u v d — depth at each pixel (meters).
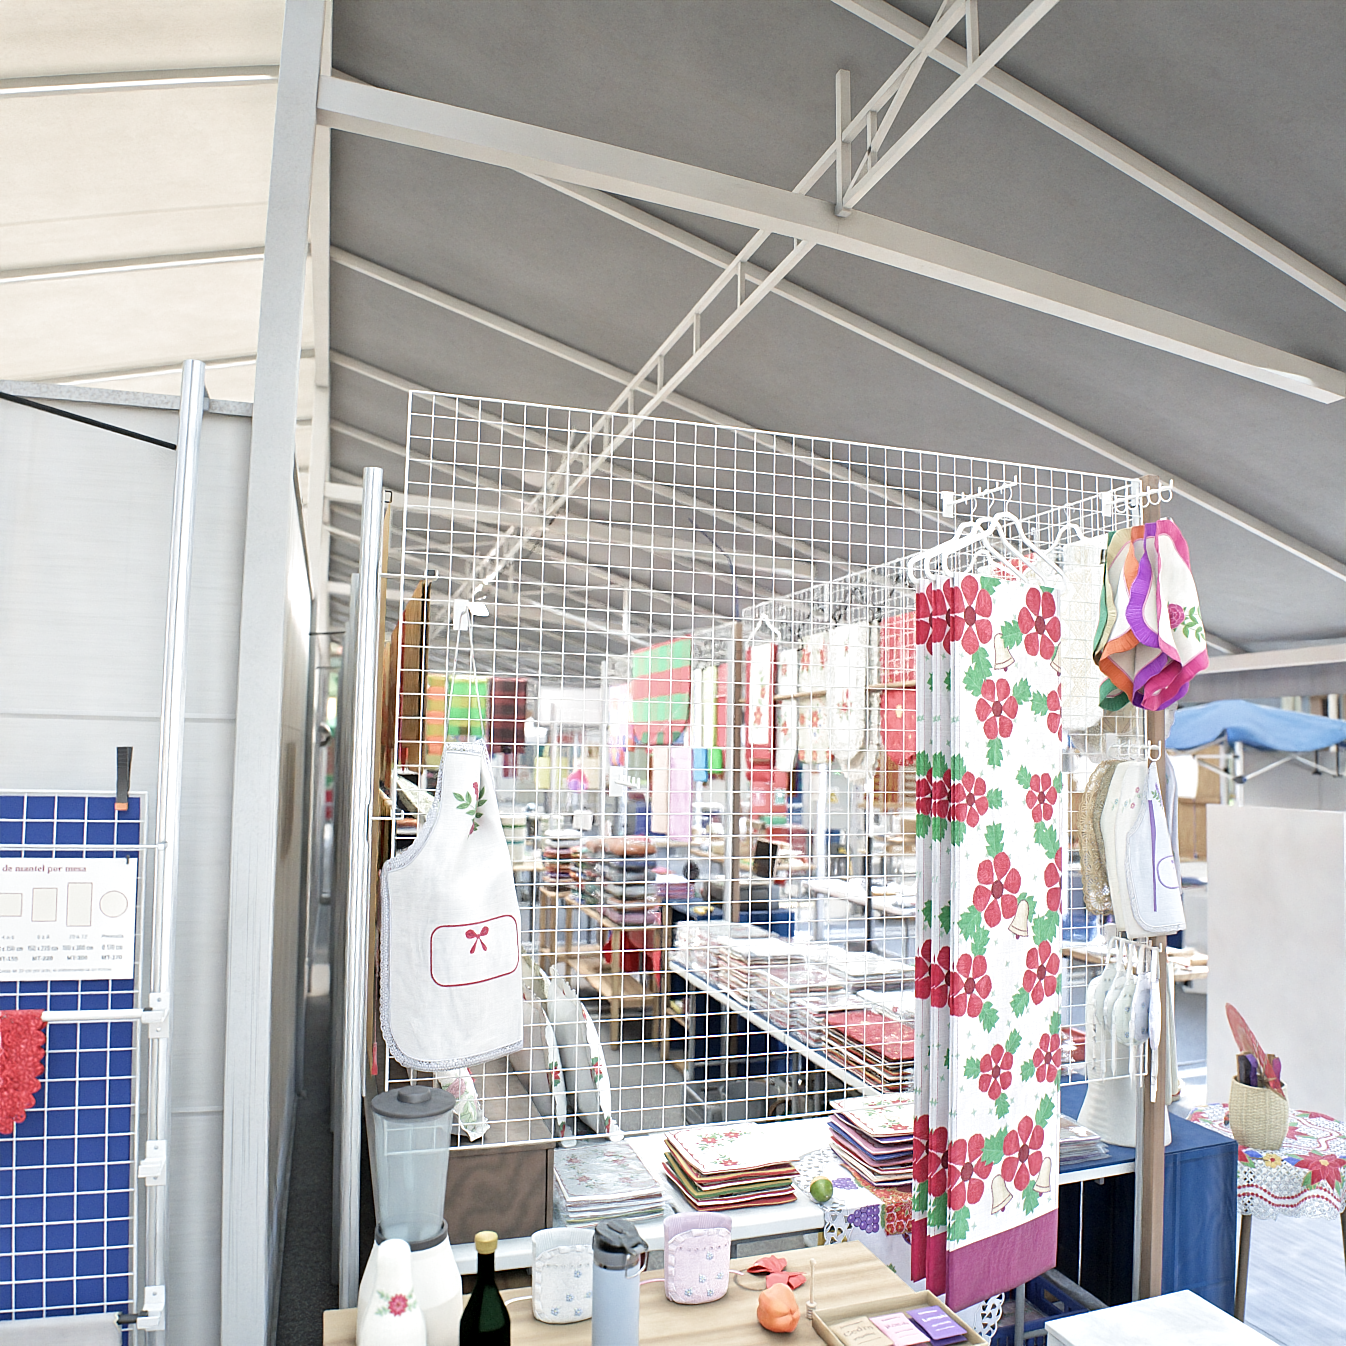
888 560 5.933
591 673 13.968
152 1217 1.752
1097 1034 2.884
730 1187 2.434
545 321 4.319
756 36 2.465
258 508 2.012
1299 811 4.485
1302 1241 3.740
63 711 1.933
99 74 2.837
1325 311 2.777
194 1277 1.932
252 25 2.808
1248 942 4.709
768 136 2.791
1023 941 2.309
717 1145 2.553
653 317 3.983
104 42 2.730
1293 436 3.402
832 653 4.614
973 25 1.932
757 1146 2.551
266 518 2.016
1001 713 2.307
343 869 3.516
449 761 2.106
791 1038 3.948
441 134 2.182
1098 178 2.579
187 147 3.301
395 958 2.101
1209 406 3.395
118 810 1.797
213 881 1.996
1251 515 4.071
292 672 3.535
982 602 2.291
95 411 1.984
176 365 5.085
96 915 1.764
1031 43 2.243
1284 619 4.944
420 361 5.124
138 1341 1.892
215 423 2.053
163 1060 1.778
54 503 1.951
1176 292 2.895
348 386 5.773
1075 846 11.246
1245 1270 3.022
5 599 1.913
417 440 6.396
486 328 4.546
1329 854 4.329
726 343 4.017
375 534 2.208
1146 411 3.566
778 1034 4.057
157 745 1.982
